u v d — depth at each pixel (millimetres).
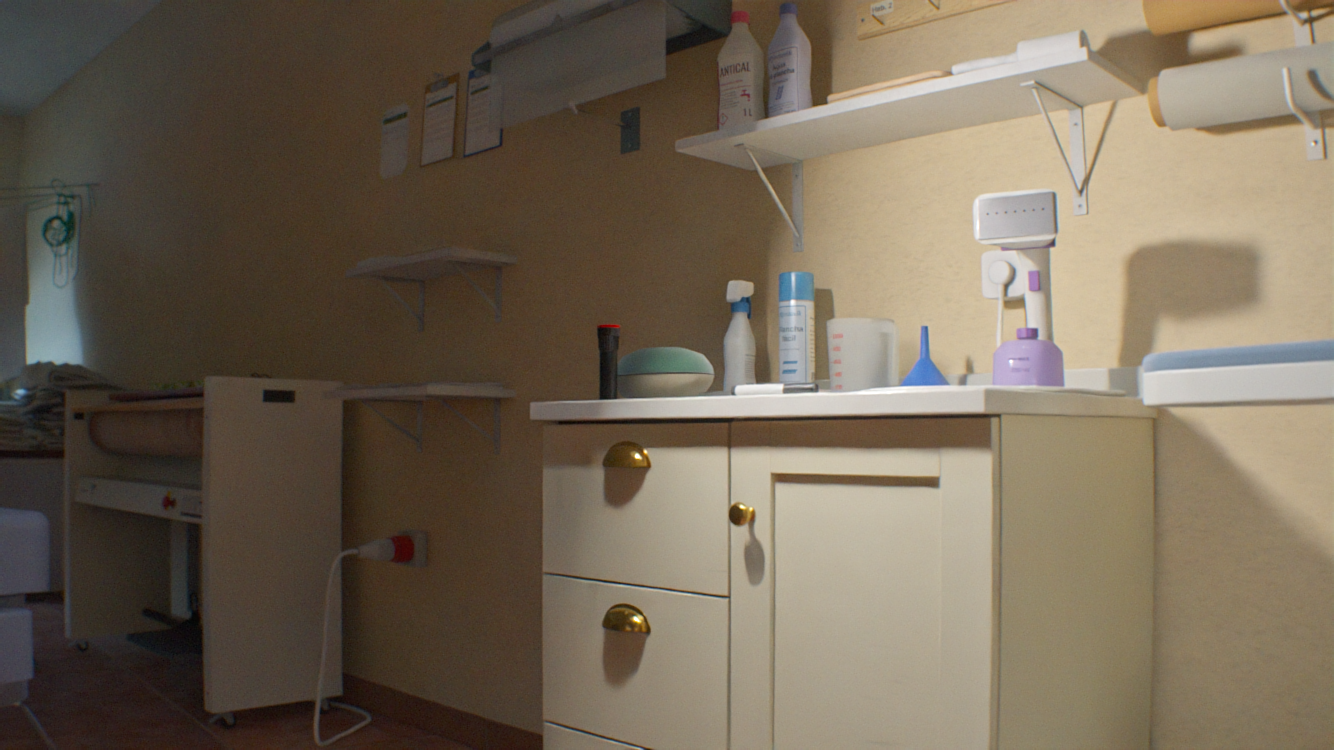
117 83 5096
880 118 1875
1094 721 1470
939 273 1951
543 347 2699
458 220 2974
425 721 2972
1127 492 1568
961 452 1309
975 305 1898
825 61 2144
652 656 1648
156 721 2945
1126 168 1713
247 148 3948
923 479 1353
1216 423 1597
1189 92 1530
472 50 2975
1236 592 1560
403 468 3105
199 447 3150
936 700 1322
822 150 2097
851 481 1427
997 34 1883
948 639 1307
